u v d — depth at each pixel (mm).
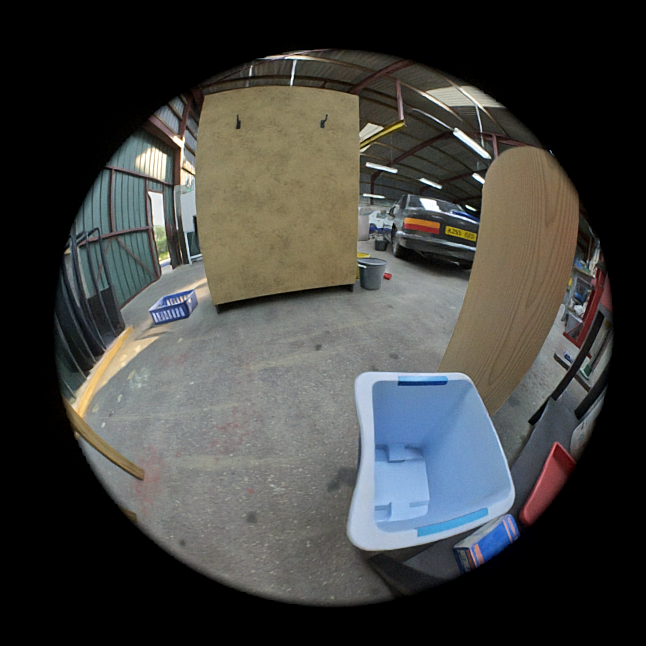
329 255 1401
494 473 177
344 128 853
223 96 393
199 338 1039
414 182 10722
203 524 235
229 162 778
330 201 1174
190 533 186
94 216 611
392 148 6287
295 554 223
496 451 198
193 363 839
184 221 2874
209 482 369
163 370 762
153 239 2596
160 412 543
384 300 1531
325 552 235
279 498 375
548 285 250
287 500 373
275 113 649
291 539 265
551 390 556
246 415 622
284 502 366
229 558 162
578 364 250
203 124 502
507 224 288
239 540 228
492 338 433
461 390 357
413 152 6100
